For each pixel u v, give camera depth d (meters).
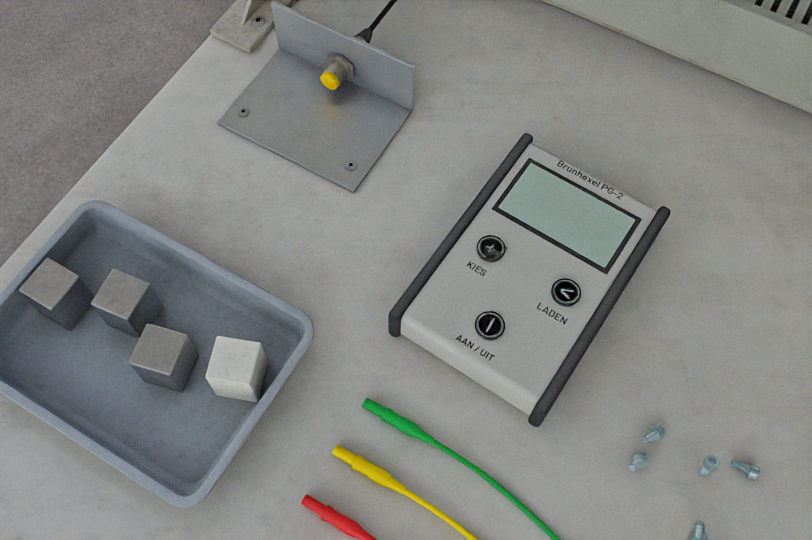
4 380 0.578
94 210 0.633
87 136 1.616
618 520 0.549
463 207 0.662
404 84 0.676
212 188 0.672
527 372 0.560
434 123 0.700
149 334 0.566
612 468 0.565
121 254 0.640
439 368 0.600
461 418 0.582
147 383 0.592
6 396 0.592
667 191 0.667
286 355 0.601
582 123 0.699
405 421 0.571
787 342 0.607
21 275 0.603
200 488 0.532
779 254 0.640
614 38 0.742
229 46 0.741
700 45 0.670
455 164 0.681
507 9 0.759
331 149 0.684
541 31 0.746
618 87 0.717
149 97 1.659
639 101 0.709
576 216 0.615
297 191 0.670
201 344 0.605
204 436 0.574
